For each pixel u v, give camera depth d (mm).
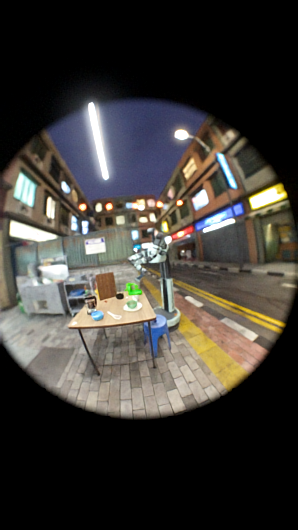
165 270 1574
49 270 2431
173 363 823
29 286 1816
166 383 608
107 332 1520
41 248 2548
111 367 844
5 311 1820
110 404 434
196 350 919
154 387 585
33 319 1723
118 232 2880
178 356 902
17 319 1577
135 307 945
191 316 1652
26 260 2472
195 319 1534
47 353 904
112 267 2741
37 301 1977
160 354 984
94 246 2724
